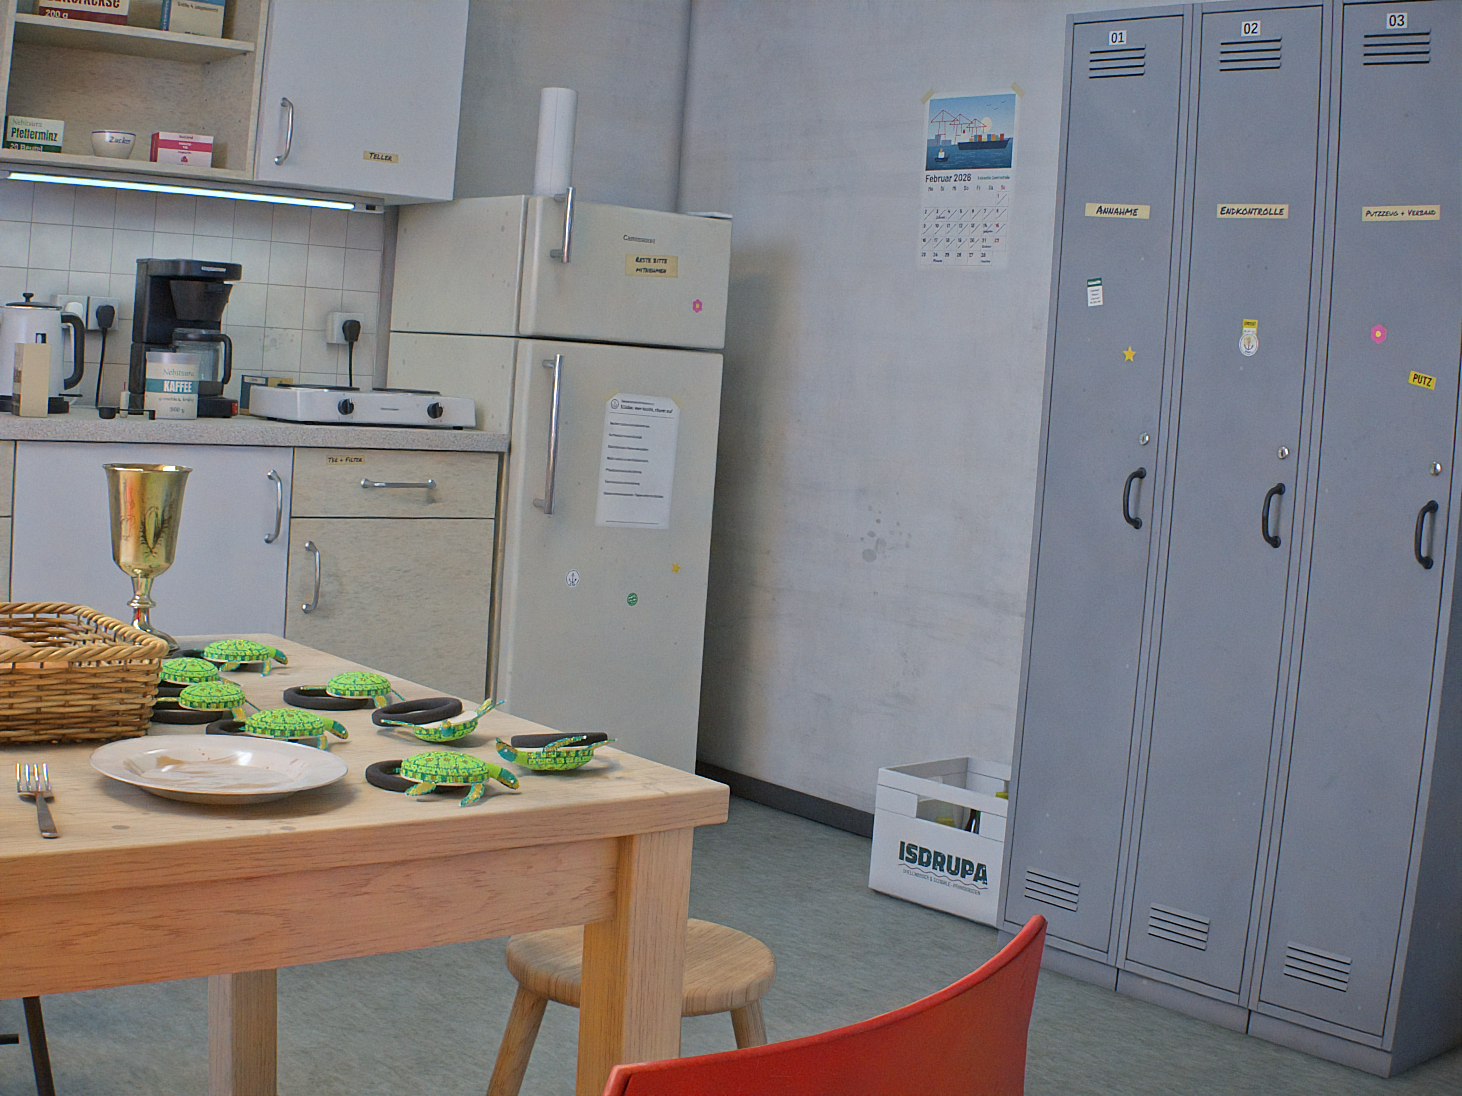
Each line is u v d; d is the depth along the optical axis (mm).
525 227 4094
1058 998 3351
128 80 3997
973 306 4270
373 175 4104
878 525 4501
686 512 4392
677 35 5008
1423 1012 3003
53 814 1208
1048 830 3519
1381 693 2980
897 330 4452
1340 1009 3021
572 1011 3119
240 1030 2017
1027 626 3563
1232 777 3205
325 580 3849
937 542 4357
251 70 3915
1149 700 3344
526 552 4112
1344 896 3024
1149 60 3330
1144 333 3352
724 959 2018
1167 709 3313
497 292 4153
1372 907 2982
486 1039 2946
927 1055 836
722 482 4929
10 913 1144
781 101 4757
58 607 1633
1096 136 3428
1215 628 3236
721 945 2068
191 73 4096
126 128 4010
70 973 1175
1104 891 3415
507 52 4666
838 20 4598
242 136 3937
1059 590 3504
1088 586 3452
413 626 4000
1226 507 3219
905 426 4434
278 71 3919
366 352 4497
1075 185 3468
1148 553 3349
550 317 4087
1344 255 3030
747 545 4855
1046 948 3531
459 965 3312
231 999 2007
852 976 3422
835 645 4611
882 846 3996
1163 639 3322
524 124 4726
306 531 3808
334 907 1305
